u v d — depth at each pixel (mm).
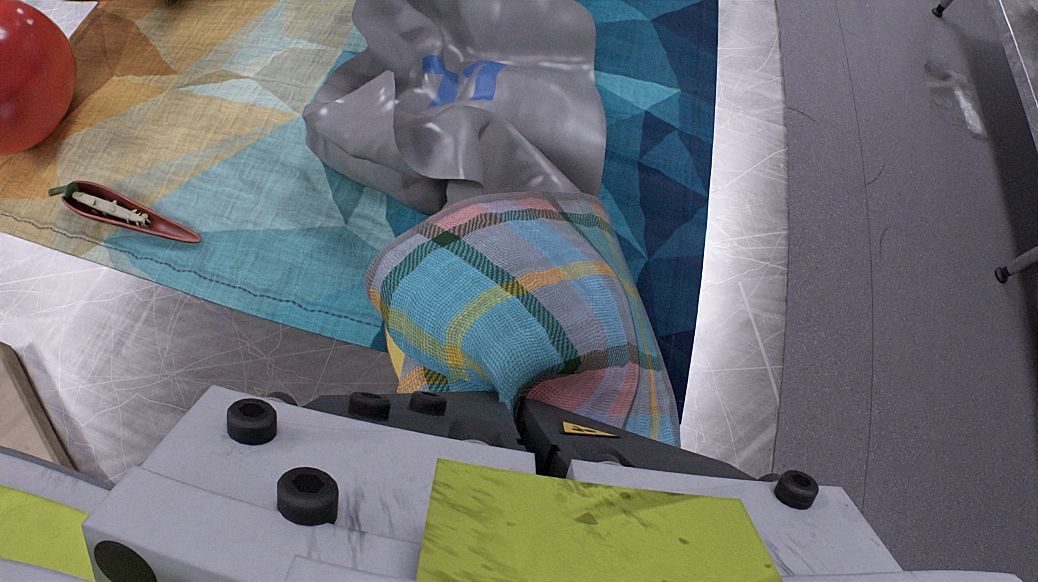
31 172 235
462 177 184
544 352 131
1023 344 1226
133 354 205
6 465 54
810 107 1473
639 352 187
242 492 52
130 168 238
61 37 218
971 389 1168
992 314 1256
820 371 1170
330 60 267
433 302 139
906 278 1278
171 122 249
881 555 60
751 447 206
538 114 227
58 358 201
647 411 198
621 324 164
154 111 252
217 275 220
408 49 250
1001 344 1222
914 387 1165
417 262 149
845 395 1151
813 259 1279
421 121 195
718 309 228
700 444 206
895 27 1691
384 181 220
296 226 231
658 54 280
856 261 1286
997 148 1506
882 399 1150
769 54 290
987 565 999
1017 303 1276
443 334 134
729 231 242
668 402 207
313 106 211
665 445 103
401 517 55
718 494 70
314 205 235
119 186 234
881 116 1493
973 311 1255
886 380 1169
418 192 220
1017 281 1305
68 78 224
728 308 228
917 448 1106
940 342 1214
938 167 1439
